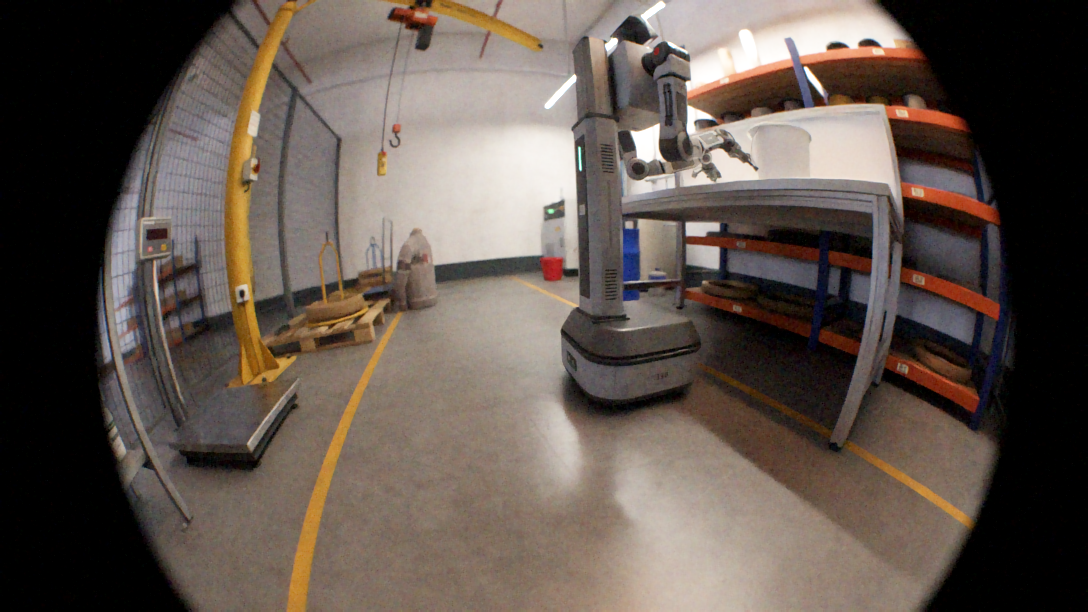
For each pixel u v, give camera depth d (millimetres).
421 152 3656
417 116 3424
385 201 3682
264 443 572
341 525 435
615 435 797
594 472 661
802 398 829
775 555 335
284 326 1548
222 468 425
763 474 553
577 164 868
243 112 576
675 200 1093
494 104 3794
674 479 606
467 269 4466
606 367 851
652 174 1078
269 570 237
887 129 398
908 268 622
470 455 727
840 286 1320
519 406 968
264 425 576
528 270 4832
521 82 3797
